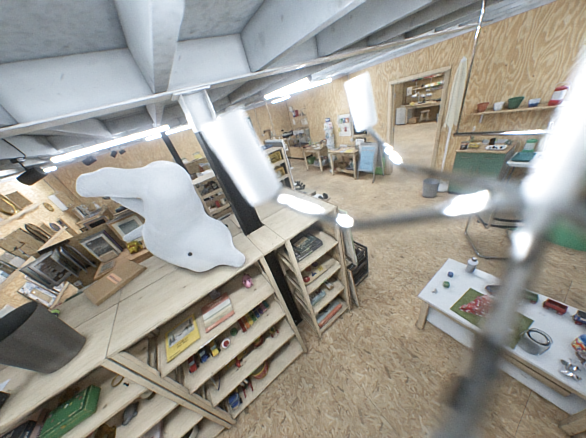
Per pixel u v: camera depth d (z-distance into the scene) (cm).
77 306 126.7
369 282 249.3
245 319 157.4
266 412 169.2
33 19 55.6
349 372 177.3
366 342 193.8
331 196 474.1
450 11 116.1
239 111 16.7
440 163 383.7
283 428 158.1
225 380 156.7
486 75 280.3
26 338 78.6
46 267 271.4
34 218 471.8
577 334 120.0
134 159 753.2
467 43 279.8
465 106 314.2
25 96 75.6
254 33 98.1
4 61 69.8
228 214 420.0
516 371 140.1
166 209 92.7
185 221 104.4
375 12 99.7
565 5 210.9
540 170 8.6
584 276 192.2
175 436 135.6
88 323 110.5
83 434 95.7
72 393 112.1
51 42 67.5
